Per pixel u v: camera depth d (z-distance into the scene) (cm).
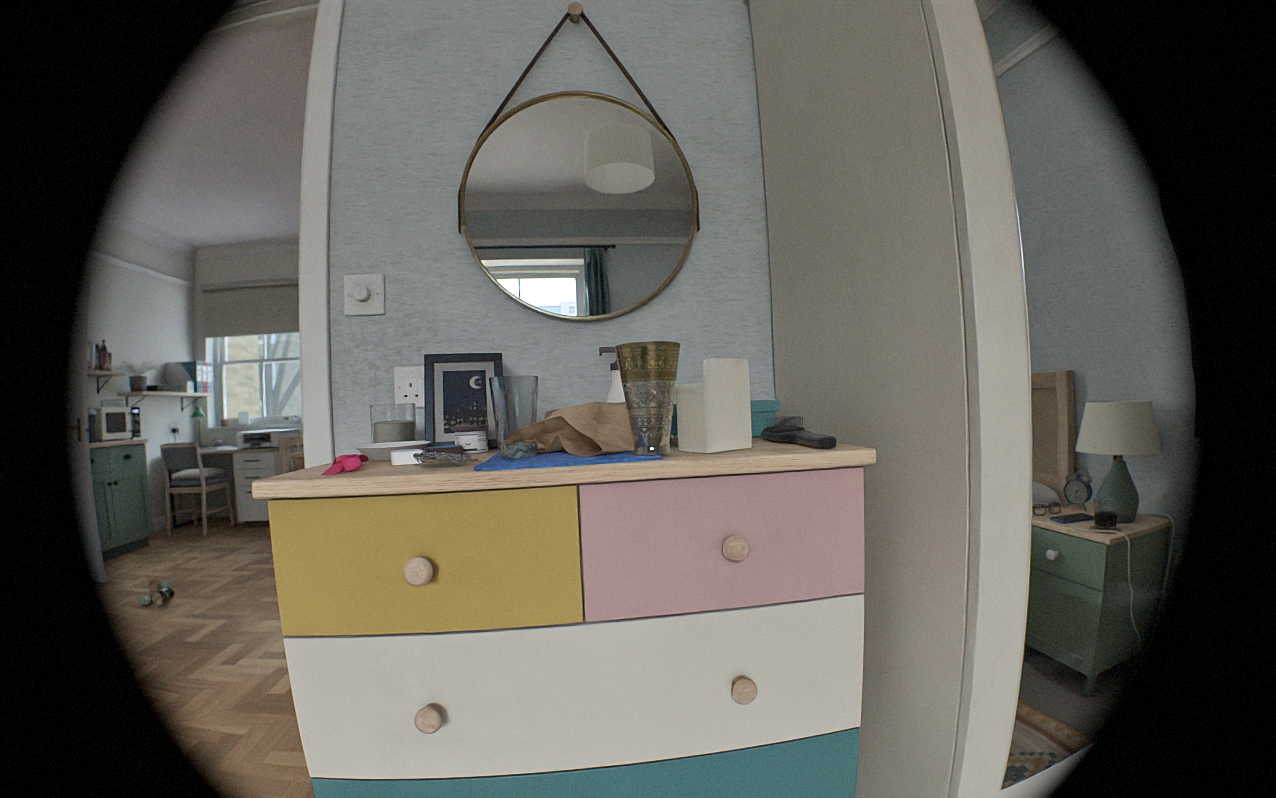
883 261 67.5
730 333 108.1
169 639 194.4
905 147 60.3
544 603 60.1
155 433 407.8
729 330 108.1
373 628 57.6
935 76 53.2
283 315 477.8
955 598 55.4
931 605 59.7
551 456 67.5
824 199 82.4
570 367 104.0
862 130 69.3
